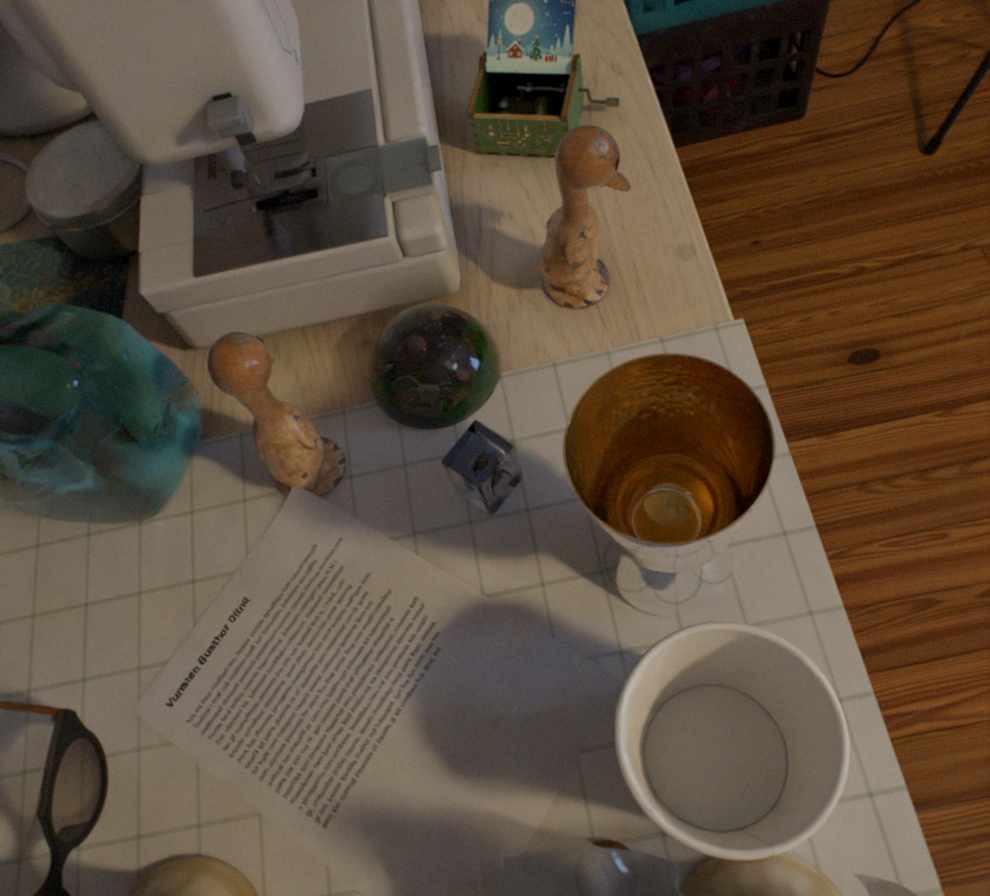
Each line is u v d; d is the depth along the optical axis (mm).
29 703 485
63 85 384
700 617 450
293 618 482
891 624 1255
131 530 521
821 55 1706
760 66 1514
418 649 465
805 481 1361
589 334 530
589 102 606
